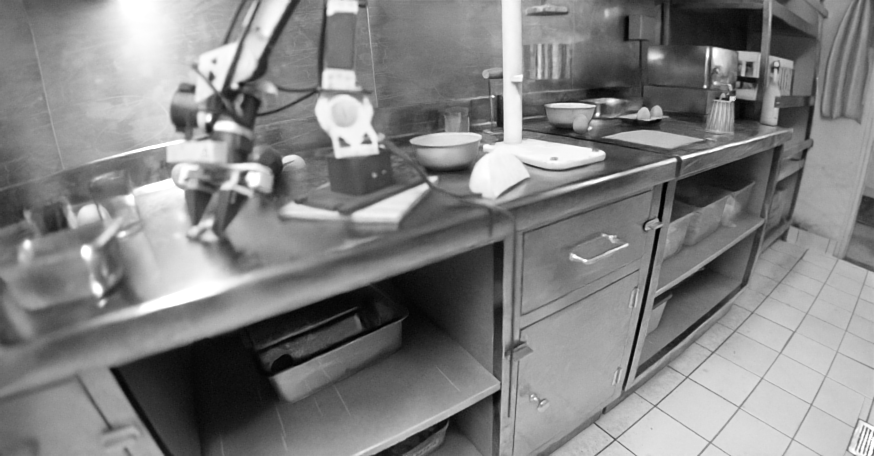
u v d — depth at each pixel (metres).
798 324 1.511
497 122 1.306
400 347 0.859
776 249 2.186
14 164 0.631
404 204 0.554
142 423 0.407
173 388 0.604
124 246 0.509
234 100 0.502
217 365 0.835
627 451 1.093
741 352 1.416
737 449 1.022
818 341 1.383
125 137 0.766
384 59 1.033
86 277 0.357
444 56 1.121
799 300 1.673
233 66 0.467
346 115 0.532
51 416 0.336
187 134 0.471
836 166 1.889
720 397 1.227
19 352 0.285
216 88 0.480
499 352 0.733
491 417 0.839
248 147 0.522
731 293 1.500
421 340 0.896
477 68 1.194
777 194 2.030
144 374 0.483
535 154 0.784
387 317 0.905
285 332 0.919
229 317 0.406
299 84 0.941
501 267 0.652
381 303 0.913
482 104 1.224
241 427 0.672
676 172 0.824
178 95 0.489
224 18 0.794
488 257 0.676
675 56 1.249
